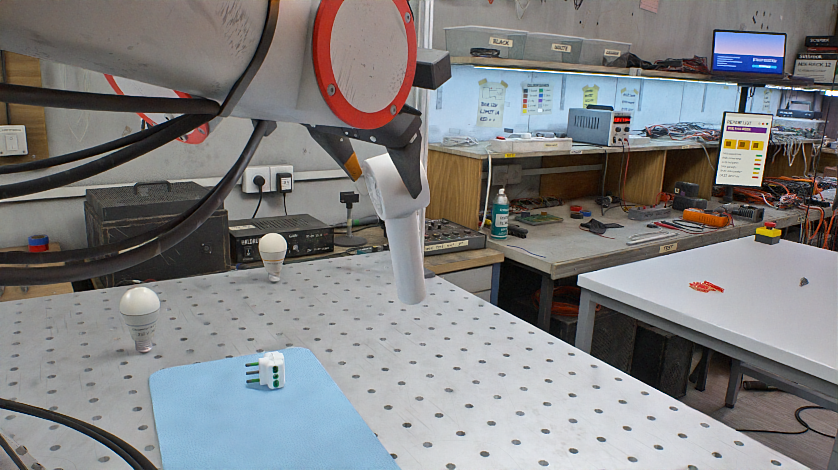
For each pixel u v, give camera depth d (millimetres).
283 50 269
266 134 387
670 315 1581
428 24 1248
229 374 894
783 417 2536
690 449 750
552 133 2338
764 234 2291
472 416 813
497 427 789
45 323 1048
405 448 737
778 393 2743
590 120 2611
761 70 2869
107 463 680
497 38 2193
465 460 717
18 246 1697
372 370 932
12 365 893
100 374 881
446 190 2321
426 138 1306
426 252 1915
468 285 1942
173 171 1908
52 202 1730
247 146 351
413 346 1022
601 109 2631
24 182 277
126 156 277
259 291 1252
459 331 1090
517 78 2624
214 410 795
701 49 3367
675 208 2806
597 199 2855
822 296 1709
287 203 2158
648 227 2437
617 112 2522
